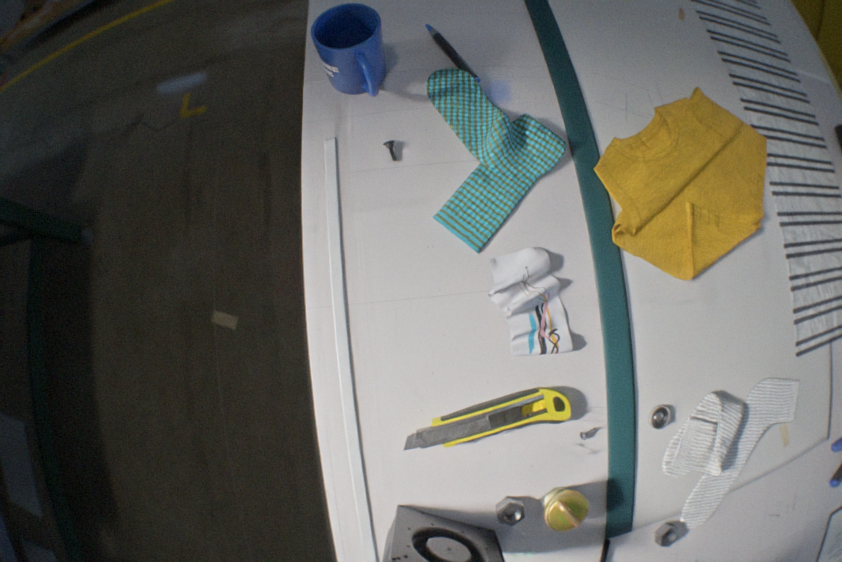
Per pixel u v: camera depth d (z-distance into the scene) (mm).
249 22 1488
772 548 343
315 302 425
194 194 1364
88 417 1244
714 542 358
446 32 473
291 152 1373
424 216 435
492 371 409
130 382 1264
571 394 402
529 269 404
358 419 405
